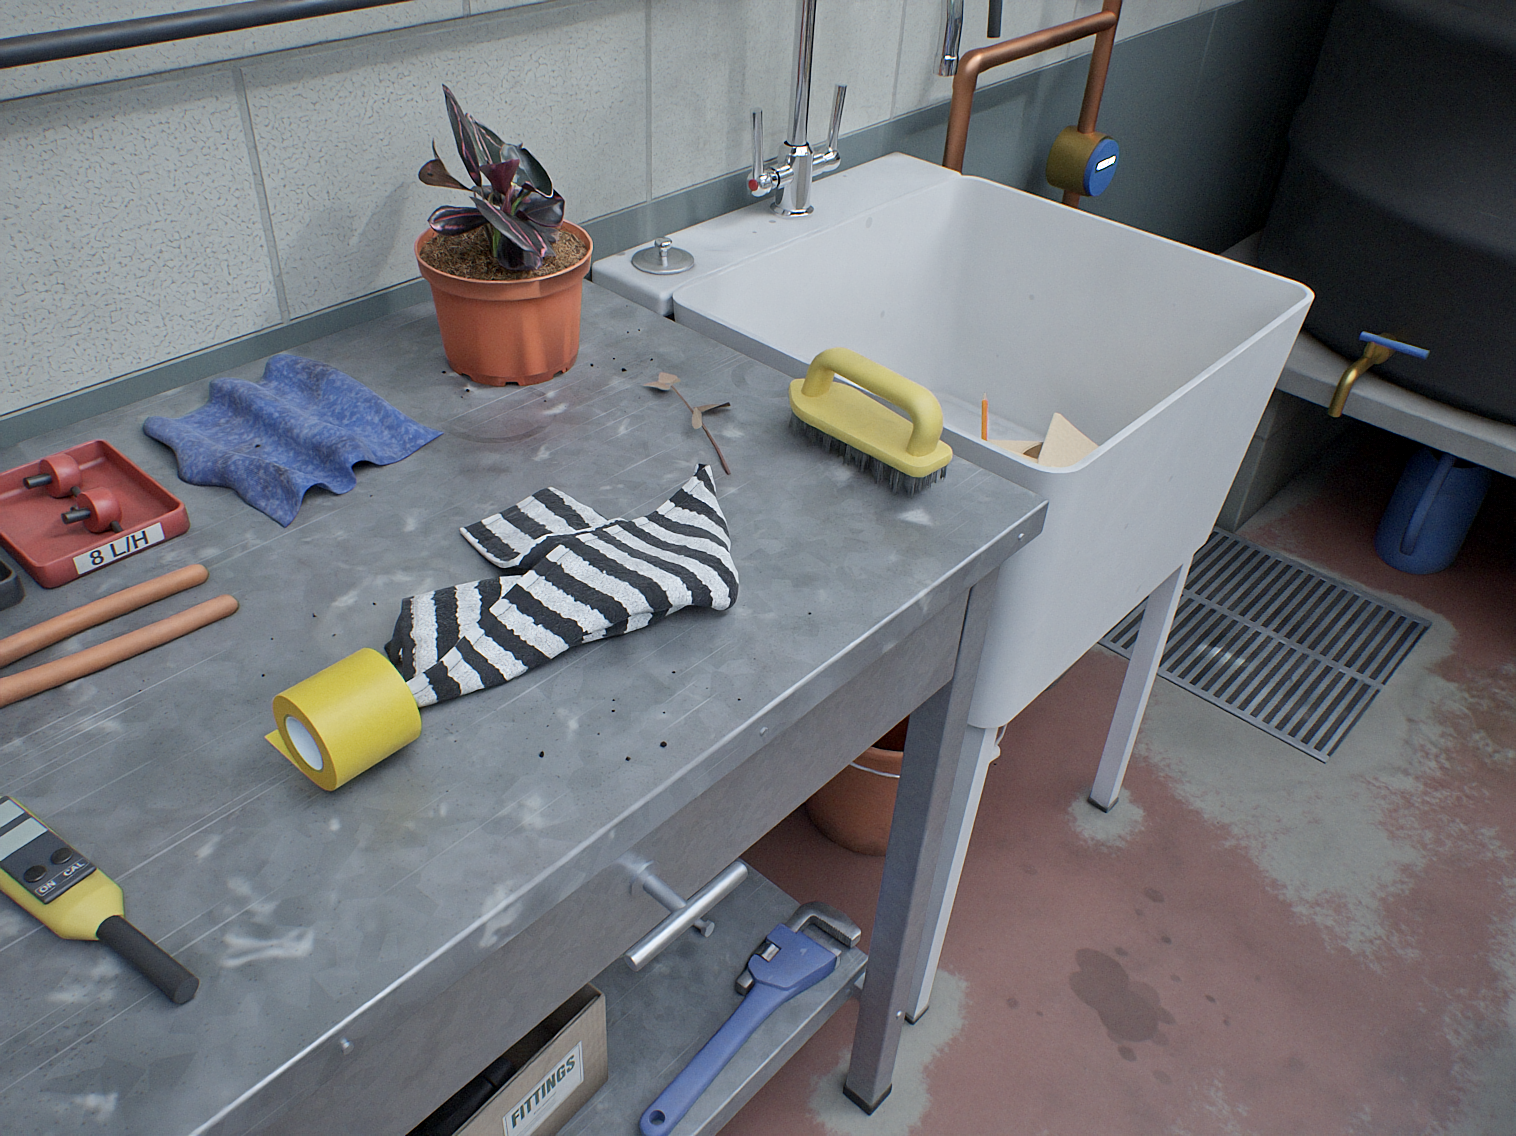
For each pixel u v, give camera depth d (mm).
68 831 679
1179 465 1298
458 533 914
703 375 1123
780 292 1439
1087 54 1981
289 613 833
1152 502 1290
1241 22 2366
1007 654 1211
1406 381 2131
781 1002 1345
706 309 1354
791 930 1403
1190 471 1343
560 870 681
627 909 798
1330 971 1693
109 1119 554
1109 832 1869
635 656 815
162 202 986
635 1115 1252
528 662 788
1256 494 2508
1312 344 2275
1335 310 2204
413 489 956
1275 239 2388
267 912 644
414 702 709
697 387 1105
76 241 950
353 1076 652
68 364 987
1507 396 2023
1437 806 1946
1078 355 1619
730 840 867
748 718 775
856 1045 1446
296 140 1046
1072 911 1750
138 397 1042
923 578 898
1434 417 2077
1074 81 1988
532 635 797
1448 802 1954
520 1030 763
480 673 771
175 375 1058
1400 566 2435
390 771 725
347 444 957
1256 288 1431
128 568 862
